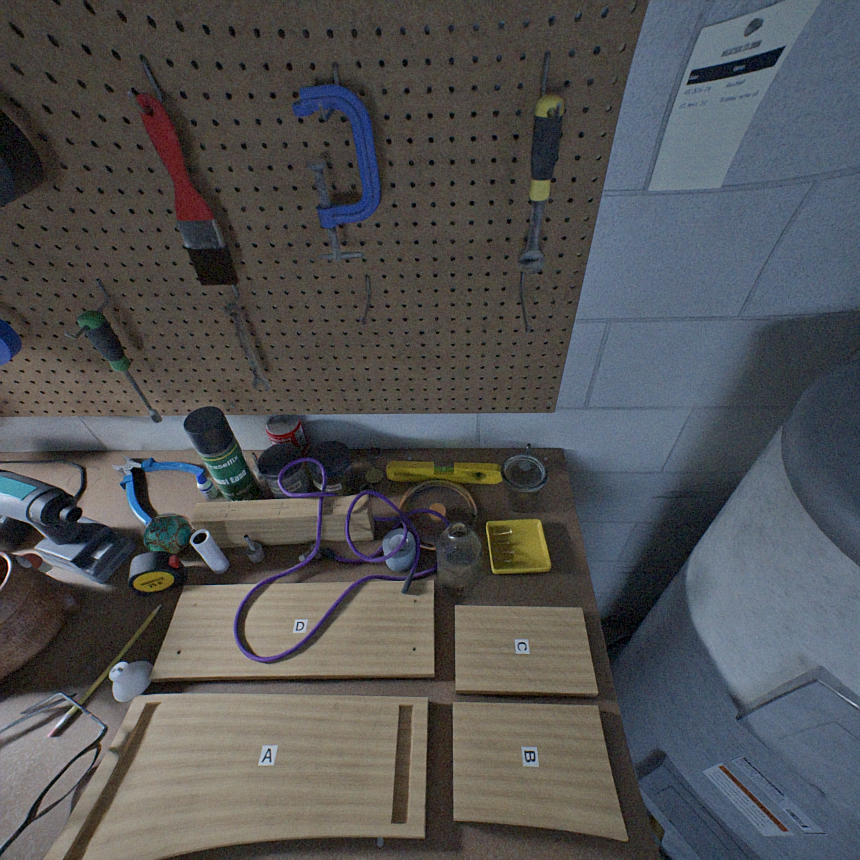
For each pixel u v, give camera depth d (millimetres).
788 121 590
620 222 672
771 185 636
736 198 646
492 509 918
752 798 841
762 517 639
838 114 592
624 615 1624
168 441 1043
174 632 766
